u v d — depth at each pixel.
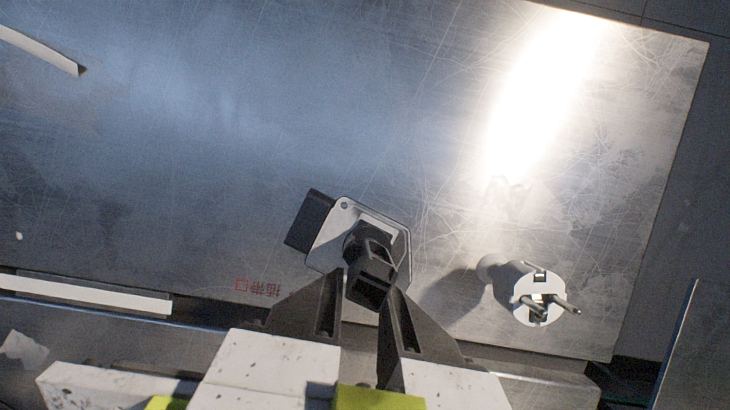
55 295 0.213
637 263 0.226
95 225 0.207
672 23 0.938
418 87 0.203
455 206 0.215
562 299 0.160
